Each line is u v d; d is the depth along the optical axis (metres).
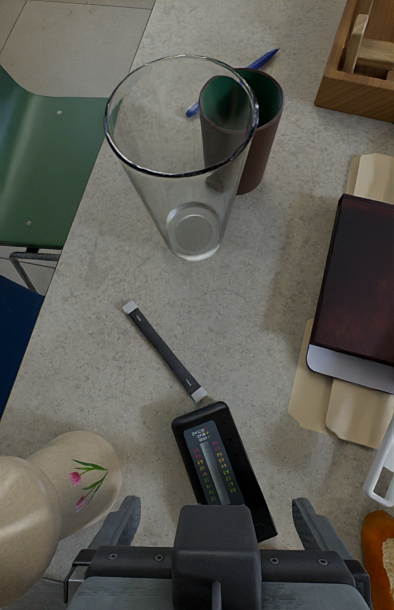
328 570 0.131
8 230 0.679
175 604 0.111
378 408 0.266
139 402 0.284
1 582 0.140
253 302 0.300
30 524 0.148
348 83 0.318
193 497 0.261
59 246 0.666
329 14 0.387
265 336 0.291
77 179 0.706
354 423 0.264
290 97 0.359
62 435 0.258
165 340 0.297
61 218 0.681
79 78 1.370
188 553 0.113
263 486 0.260
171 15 0.404
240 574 0.110
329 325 0.267
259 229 0.319
